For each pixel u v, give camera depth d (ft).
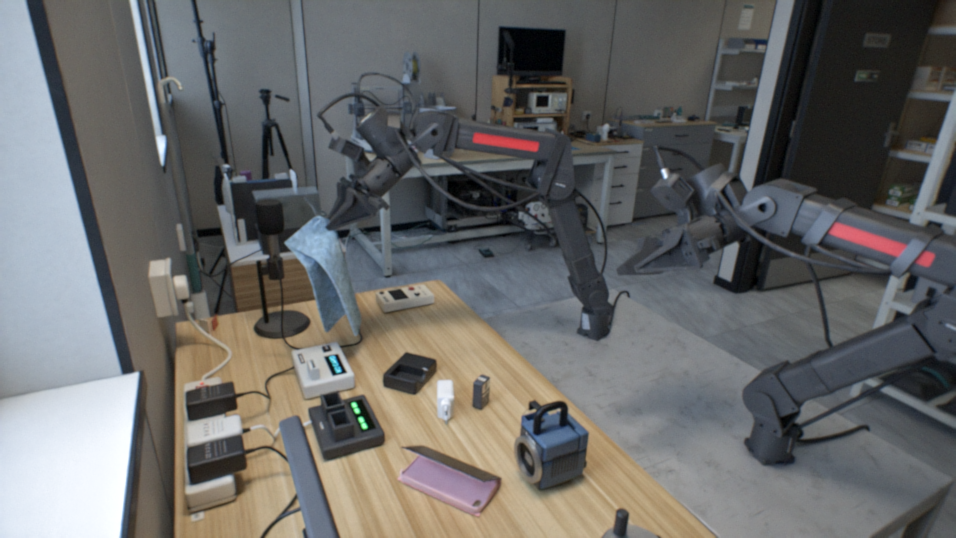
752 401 2.689
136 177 3.330
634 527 1.965
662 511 2.348
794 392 2.578
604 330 3.881
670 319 10.578
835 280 12.685
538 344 3.805
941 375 8.049
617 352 3.737
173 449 2.948
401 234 14.767
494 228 14.499
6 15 1.660
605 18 15.582
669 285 12.114
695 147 16.639
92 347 2.102
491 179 3.199
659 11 16.321
